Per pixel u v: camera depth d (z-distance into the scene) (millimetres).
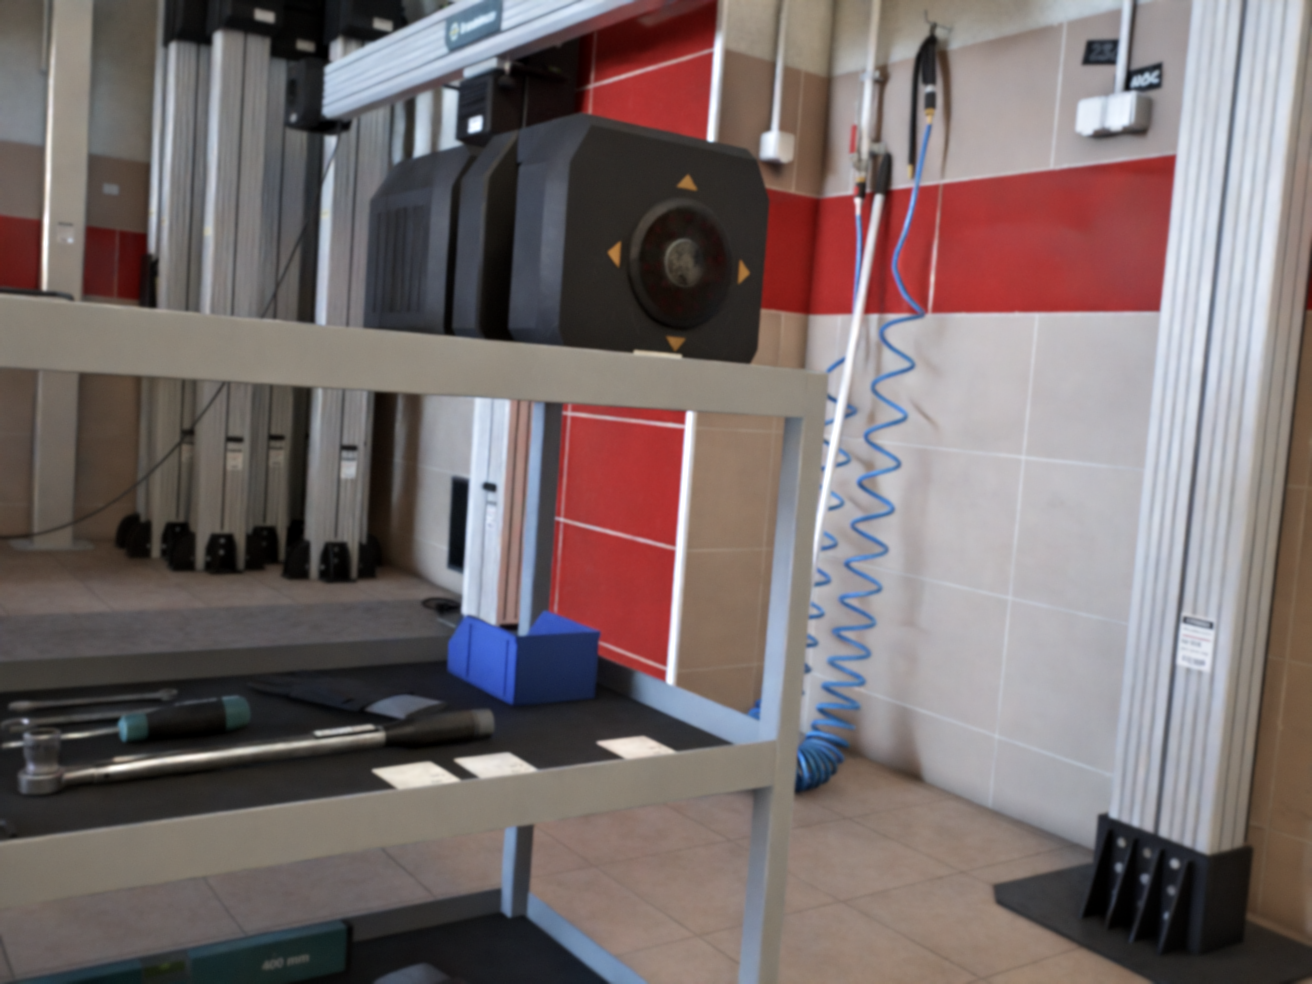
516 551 3484
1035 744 2570
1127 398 2407
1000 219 2669
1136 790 2087
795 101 3068
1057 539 2534
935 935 1996
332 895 1977
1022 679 2600
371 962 1409
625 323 1047
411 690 1335
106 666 1271
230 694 1266
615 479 3262
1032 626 2581
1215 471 1979
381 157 5119
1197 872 1977
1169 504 2047
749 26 2970
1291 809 2132
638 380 1012
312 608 4279
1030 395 2596
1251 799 2190
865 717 2975
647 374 1016
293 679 1314
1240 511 1942
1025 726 2591
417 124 5193
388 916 1483
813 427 1126
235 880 2007
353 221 4797
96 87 5240
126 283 5383
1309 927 2103
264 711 1214
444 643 1488
